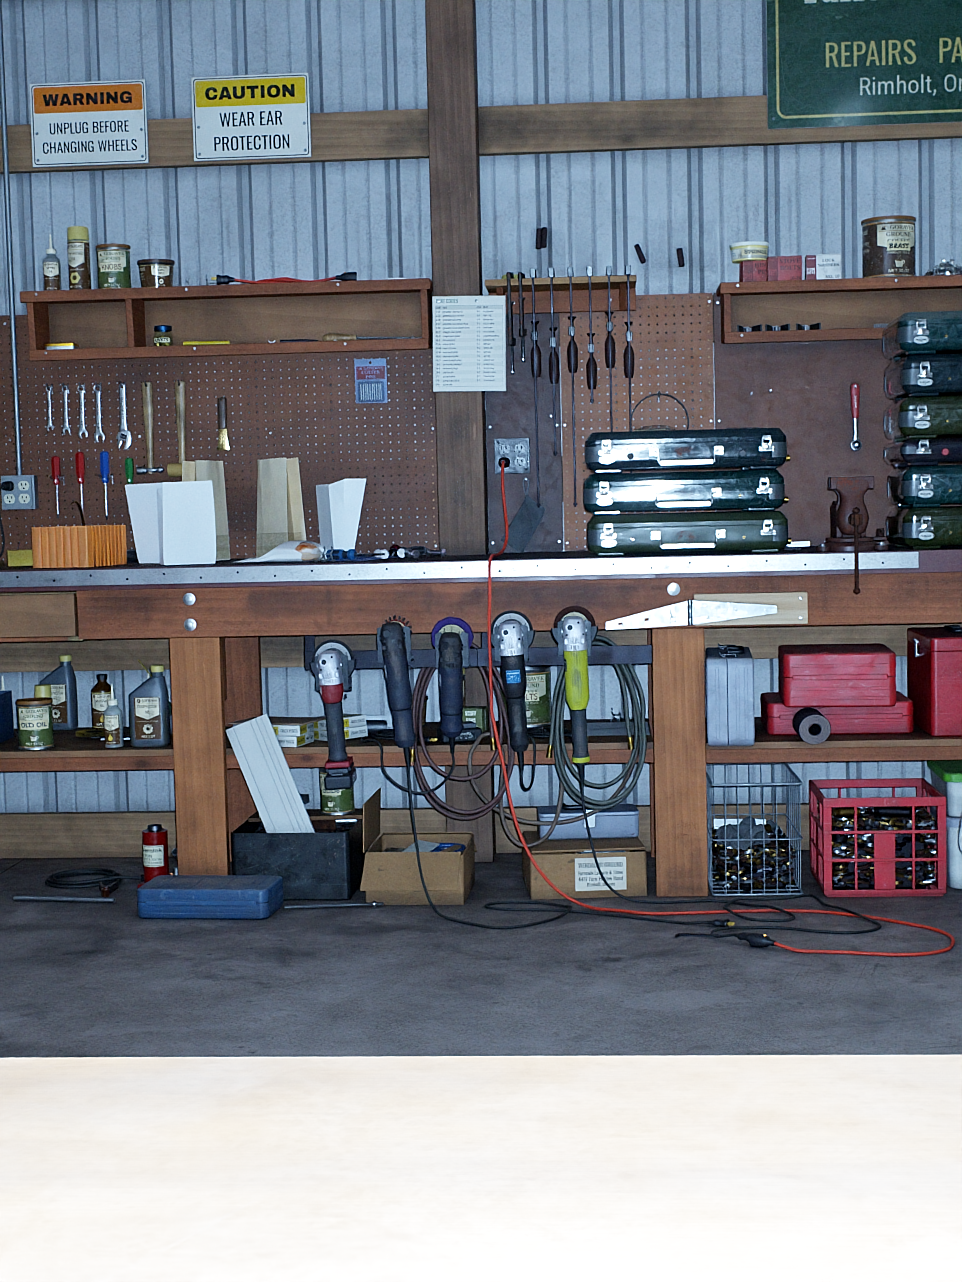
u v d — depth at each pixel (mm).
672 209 5384
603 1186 571
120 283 5322
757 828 4911
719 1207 552
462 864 4832
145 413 5436
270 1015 3819
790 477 5363
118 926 4675
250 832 5173
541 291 5351
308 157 5406
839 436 5344
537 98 5401
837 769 5481
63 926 4691
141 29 5448
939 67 5261
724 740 4749
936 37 5255
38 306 5362
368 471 5446
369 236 5453
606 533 4816
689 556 4761
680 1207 553
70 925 4700
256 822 5257
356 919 4690
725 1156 595
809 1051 3482
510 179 5409
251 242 5489
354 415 5436
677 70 5351
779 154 5350
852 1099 648
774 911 4654
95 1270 517
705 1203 555
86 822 5613
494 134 5364
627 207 5392
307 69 5426
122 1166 599
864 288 5120
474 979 4069
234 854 4936
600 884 4877
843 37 5273
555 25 5364
